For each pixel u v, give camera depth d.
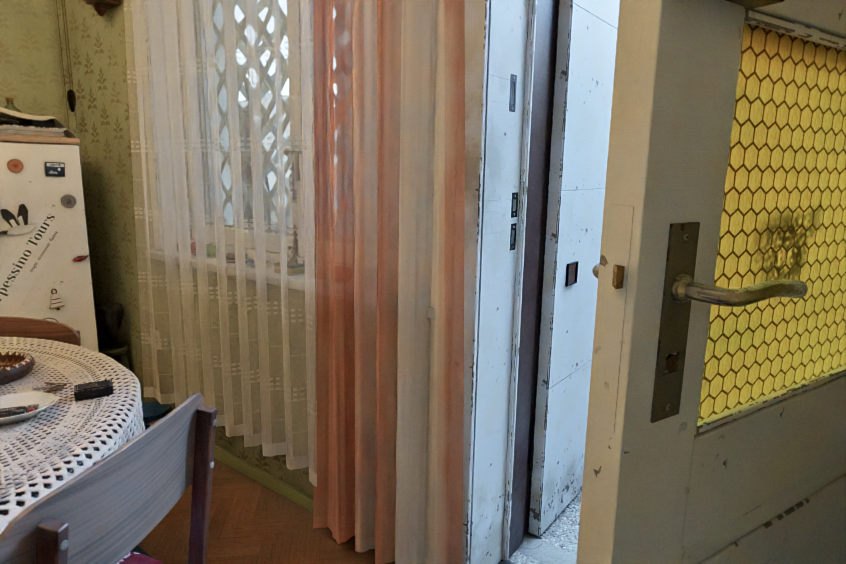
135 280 2.531
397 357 1.538
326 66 1.549
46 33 2.633
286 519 1.907
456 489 1.489
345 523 1.720
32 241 2.124
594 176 1.791
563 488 1.933
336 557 1.726
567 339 1.787
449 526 1.510
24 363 1.086
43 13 2.613
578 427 1.973
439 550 1.545
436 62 1.358
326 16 1.527
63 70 2.528
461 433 1.464
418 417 1.515
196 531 1.001
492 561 1.666
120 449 0.754
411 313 1.440
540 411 1.745
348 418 1.673
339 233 1.548
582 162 1.700
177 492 0.928
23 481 0.727
